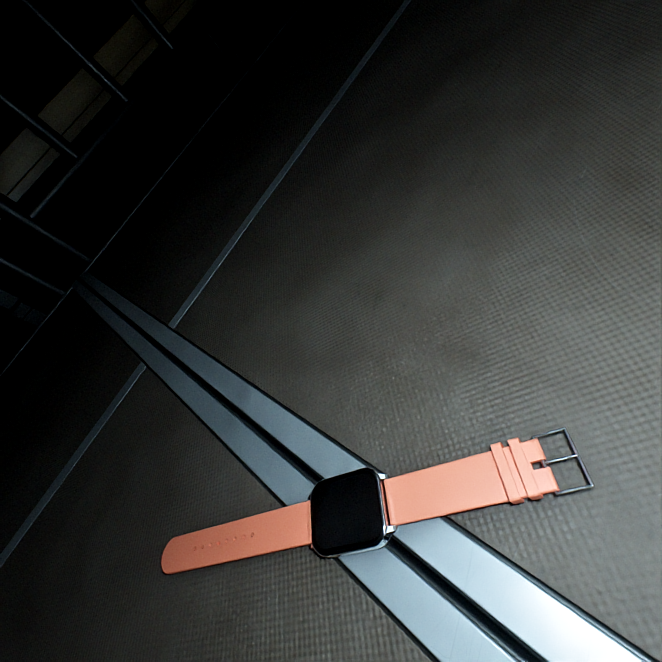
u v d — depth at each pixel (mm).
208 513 235
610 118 218
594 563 127
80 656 233
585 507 135
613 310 164
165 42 762
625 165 197
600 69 243
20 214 672
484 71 317
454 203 255
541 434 148
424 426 185
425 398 192
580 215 197
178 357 355
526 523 143
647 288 161
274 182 442
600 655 115
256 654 174
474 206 243
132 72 775
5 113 9609
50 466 388
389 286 248
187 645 196
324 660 157
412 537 161
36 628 269
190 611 205
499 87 294
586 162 212
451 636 137
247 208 449
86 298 632
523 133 252
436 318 214
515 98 276
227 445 256
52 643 252
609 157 205
